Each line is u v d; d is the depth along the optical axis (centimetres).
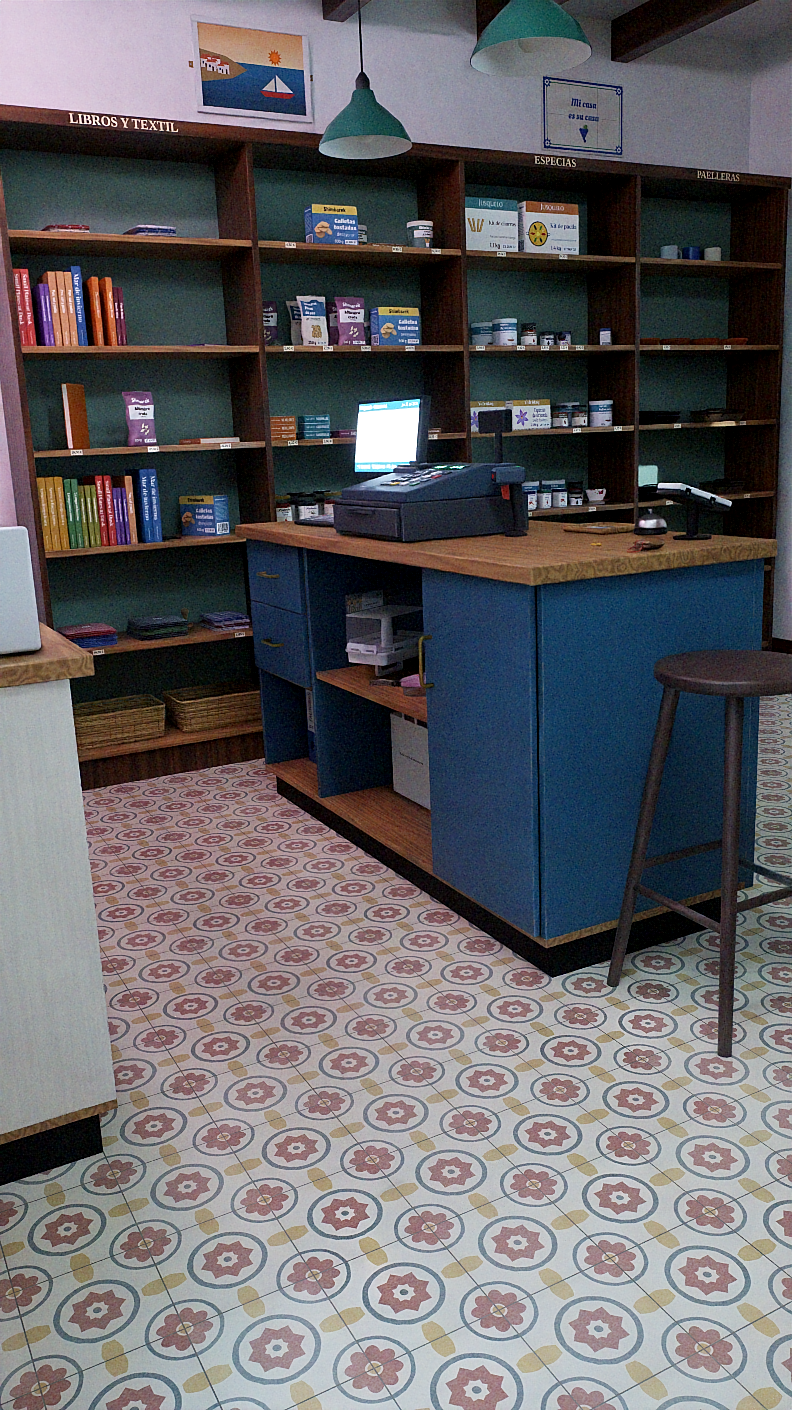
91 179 401.2
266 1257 171.7
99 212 404.5
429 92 457.1
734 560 252.4
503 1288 163.4
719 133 529.5
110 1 394.6
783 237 514.5
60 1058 189.7
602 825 251.0
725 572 254.4
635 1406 142.8
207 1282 167.1
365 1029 236.5
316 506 439.5
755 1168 187.3
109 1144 201.2
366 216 452.7
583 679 240.7
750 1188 182.4
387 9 442.3
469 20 459.5
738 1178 185.0
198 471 439.5
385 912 294.2
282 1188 187.4
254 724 438.9
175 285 422.1
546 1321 157.0
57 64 390.3
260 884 316.4
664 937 269.8
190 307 426.2
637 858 241.0
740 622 259.5
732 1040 226.3
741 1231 172.9
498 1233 174.7
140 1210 183.5
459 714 265.2
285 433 427.5
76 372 411.0
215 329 432.3
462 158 430.3
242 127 388.9
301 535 327.3
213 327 431.8
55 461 413.4
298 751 398.9
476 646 253.8
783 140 521.3
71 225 375.4
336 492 441.8
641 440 539.7
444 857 282.6
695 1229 173.7
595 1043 227.4
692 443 555.0
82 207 401.5
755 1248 169.2
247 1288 165.6
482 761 259.0
